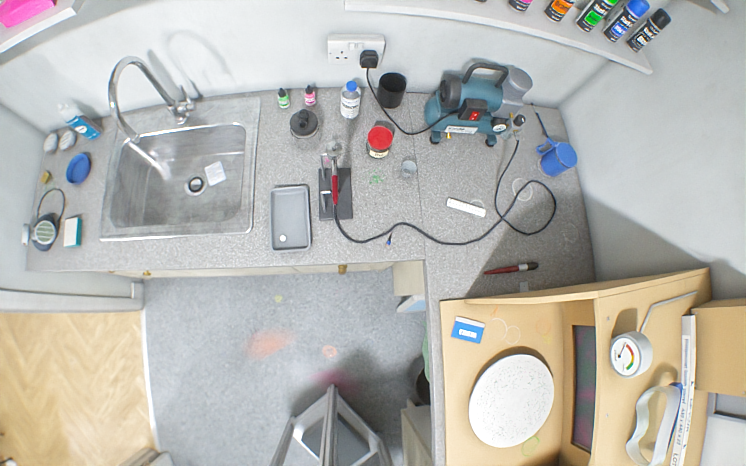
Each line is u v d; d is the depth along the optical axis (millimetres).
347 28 673
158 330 1542
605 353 398
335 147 618
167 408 1459
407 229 850
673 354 412
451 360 784
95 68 602
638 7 398
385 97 845
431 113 812
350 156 873
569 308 800
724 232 421
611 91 731
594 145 854
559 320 834
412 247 842
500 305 824
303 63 790
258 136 858
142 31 544
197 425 1464
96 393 1402
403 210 859
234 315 1612
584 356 738
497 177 909
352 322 1672
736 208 384
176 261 770
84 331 1468
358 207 848
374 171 871
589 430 666
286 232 813
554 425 771
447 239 856
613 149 772
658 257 631
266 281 1665
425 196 873
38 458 1185
